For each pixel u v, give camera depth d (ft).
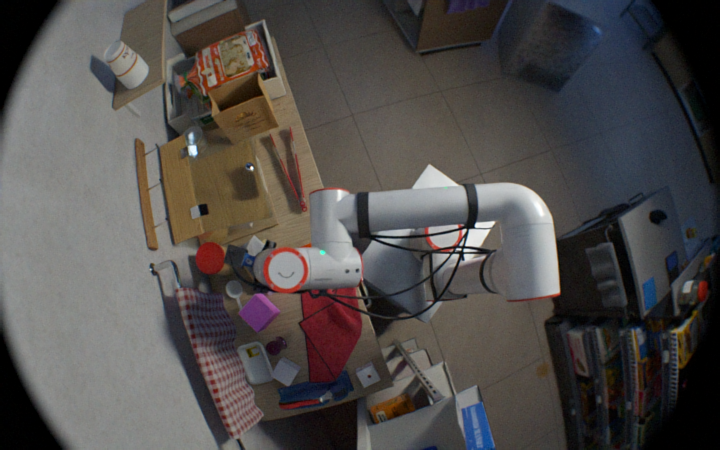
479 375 5.723
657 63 7.324
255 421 2.354
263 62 3.234
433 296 3.216
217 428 2.131
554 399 5.543
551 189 6.400
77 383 0.998
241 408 2.264
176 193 2.761
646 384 3.021
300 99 6.782
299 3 7.373
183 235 2.690
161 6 2.290
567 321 5.278
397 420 2.365
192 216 2.710
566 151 6.571
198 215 2.712
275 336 3.145
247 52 3.261
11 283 0.777
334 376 3.007
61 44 1.296
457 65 6.955
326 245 2.084
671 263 3.225
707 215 6.268
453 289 2.934
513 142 6.594
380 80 6.860
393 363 4.355
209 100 3.320
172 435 1.550
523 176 6.451
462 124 6.661
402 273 3.900
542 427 5.421
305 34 7.141
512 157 6.528
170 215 2.724
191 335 2.097
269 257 1.881
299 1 7.390
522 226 1.952
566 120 6.726
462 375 5.733
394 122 6.664
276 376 2.914
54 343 0.956
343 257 2.090
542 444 5.327
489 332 5.881
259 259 2.089
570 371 5.082
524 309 5.948
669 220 3.395
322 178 6.450
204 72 3.194
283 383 2.901
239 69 3.201
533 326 5.877
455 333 5.892
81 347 1.151
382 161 6.507
